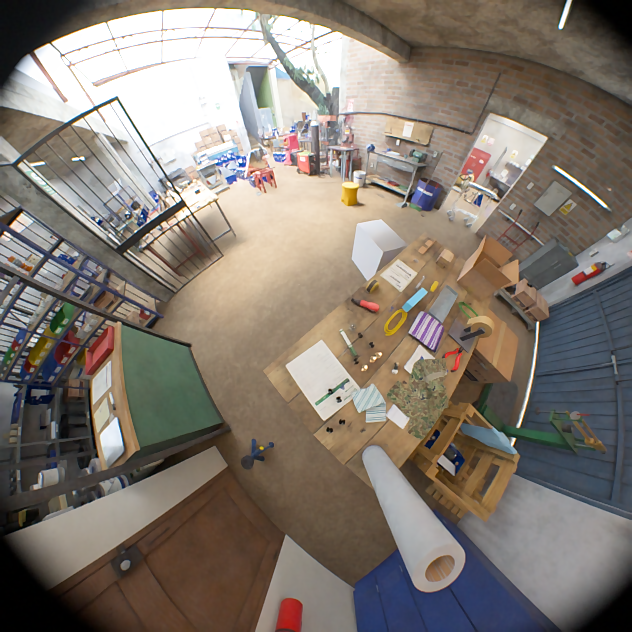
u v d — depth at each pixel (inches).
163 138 110.84
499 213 77.13
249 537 20.46
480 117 43.94
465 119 50.90
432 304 30.60
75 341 27.83
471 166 154.60
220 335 61.36
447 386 23.05
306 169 137.09
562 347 40.04
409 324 28.53
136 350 28.52
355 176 120.09
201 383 48.62
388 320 28.65
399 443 19.34
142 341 32.42
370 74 57.95
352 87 73.22
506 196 65.92
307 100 168.43
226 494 28.33
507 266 26.59
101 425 13.72
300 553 23.04
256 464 39.60
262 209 108.91
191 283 75.11
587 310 32.64
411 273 34.22
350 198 103.14
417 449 27.12
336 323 28.58
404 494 8.34
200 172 116.72
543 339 54.15
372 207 108.73
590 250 34.83
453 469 26.65
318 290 71.85
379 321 28.80
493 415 39.74
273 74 136.02
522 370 51.95
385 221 99.57
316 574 17.89
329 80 121.20
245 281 74.59
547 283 64.09
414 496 7.93
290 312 66.76
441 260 34.36
